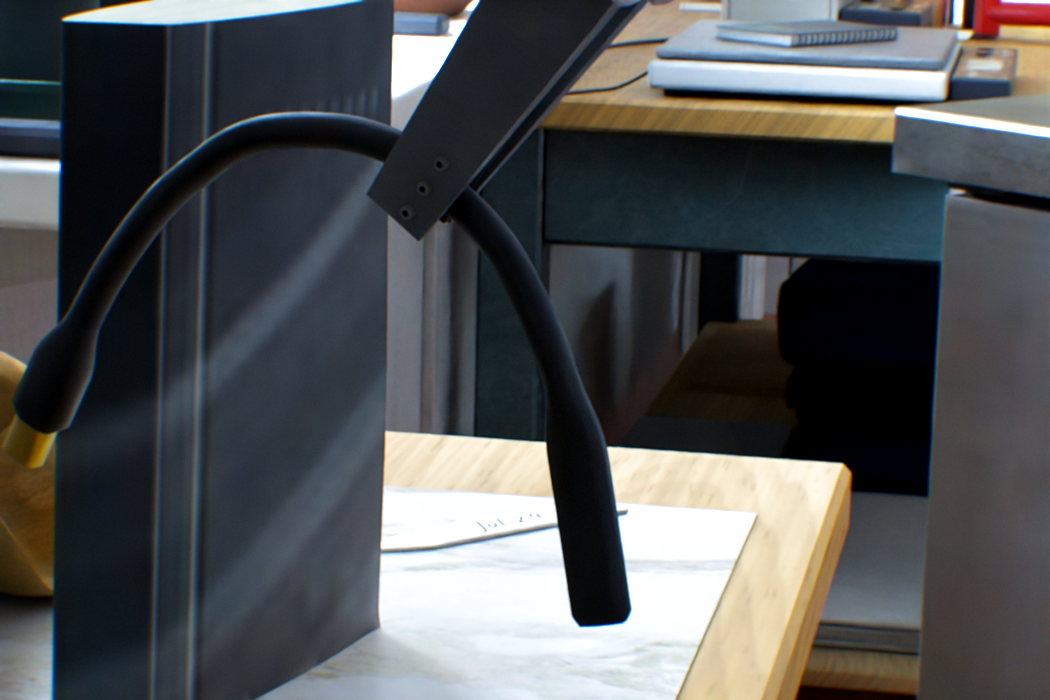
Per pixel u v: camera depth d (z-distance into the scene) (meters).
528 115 0.501
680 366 3.924
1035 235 1.825
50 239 1.183
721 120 2.479
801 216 2.522
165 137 0.636
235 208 0.660
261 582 0.696
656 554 0.841
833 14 2.891
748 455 3.363
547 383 0.504
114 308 0.646
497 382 2.601
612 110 2.497
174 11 0.662
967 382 1.885
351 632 0.746
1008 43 3.107
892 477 3.194
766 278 5.337
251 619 0.695
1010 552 1.874
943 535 1.918
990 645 1.897
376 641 0.751
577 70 0.494
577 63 0.494
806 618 0.805
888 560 2.884
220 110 0.649
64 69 0.636
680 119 2.486
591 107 2.500
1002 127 1.831
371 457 0.744
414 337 2.469
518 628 0.766
